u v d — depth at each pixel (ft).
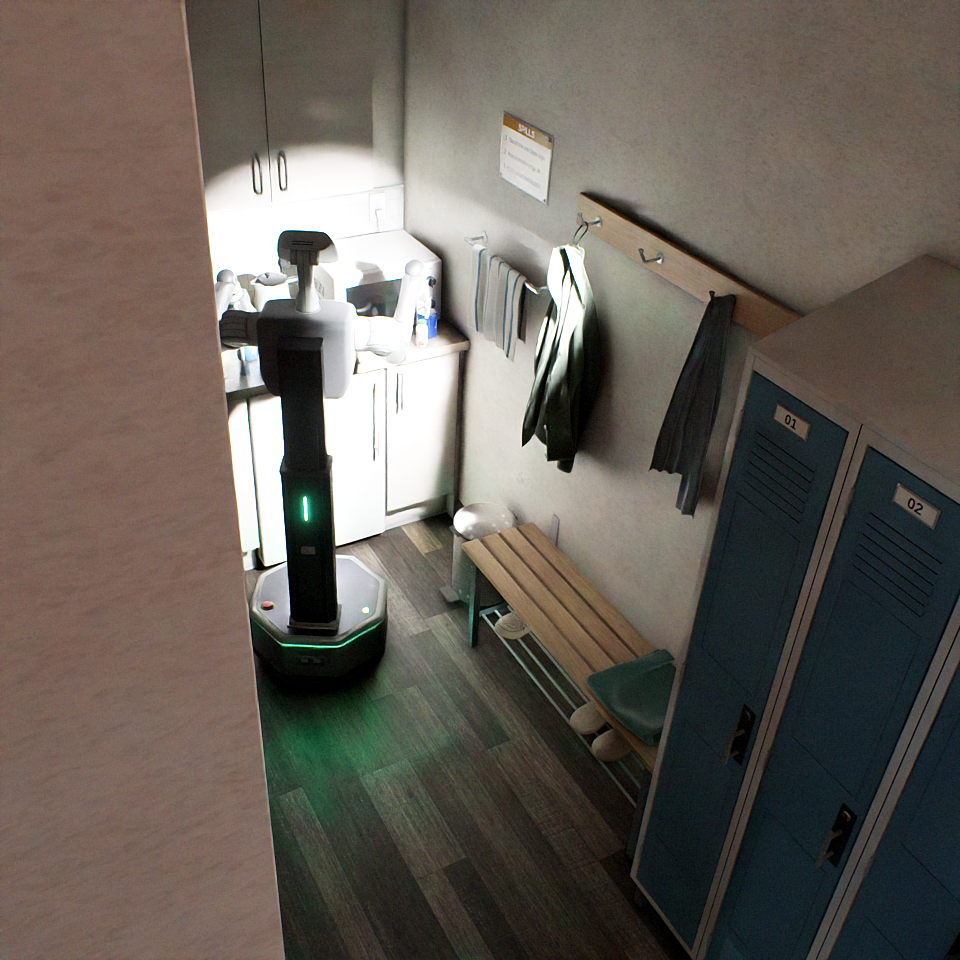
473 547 12.143
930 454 5.549
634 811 10.921
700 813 8.414
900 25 6.691
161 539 1.447
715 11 8.098
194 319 1.296
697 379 9.092
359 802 10.855
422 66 12.609
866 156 7.174
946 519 5.522
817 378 6.187
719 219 8.634
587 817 10.830
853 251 7.475
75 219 1.160
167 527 1.441
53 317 1.206
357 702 12.012
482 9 11.090
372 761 11.310
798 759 7.126
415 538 14.619
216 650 1.608
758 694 7.345
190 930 1.950
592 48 9.579
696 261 8.912
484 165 11.866
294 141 11.701
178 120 1.159
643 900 9.886
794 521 6.575
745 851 7.974
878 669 6.239
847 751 6.663
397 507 14.352
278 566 12.682
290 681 12.023
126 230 1.195
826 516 6.312
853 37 7.030
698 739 8.173
